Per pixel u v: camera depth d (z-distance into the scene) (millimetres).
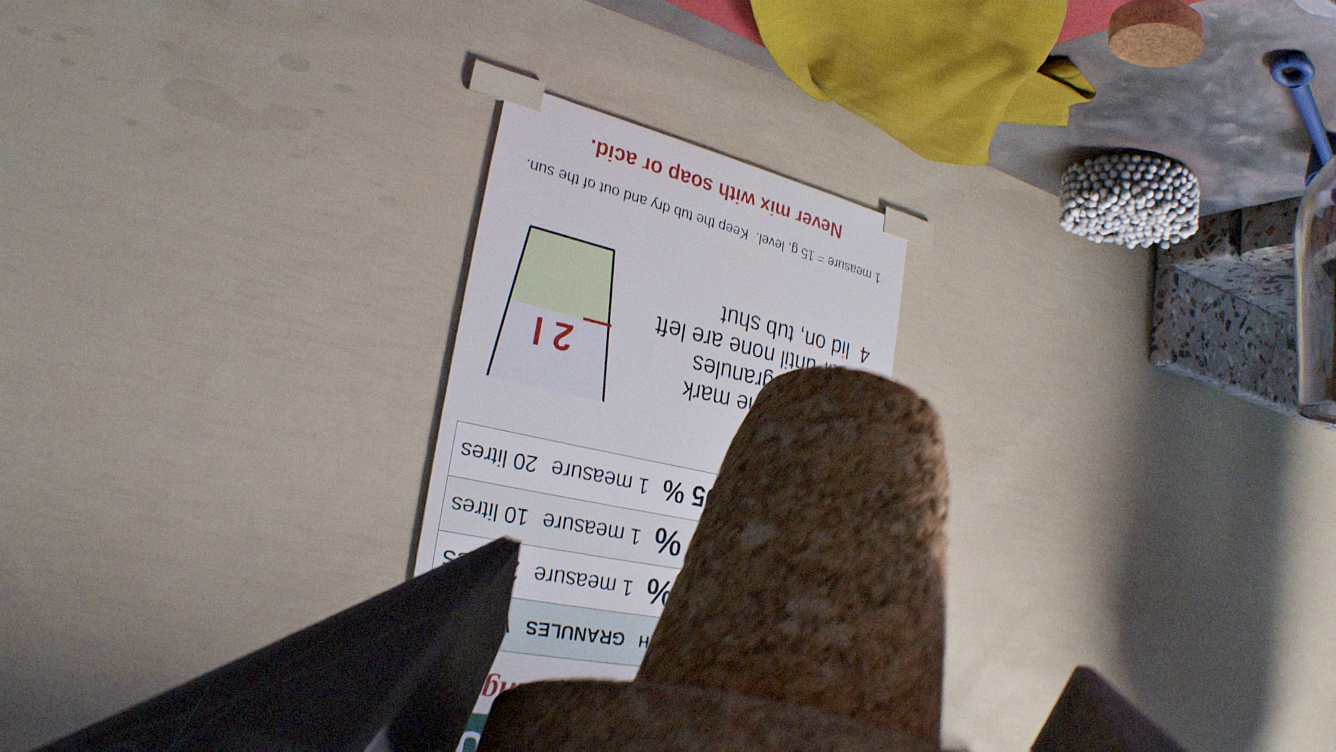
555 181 647
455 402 608
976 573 790
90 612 508
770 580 83
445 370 610
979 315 810
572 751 68
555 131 649
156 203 539
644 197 675
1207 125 680
